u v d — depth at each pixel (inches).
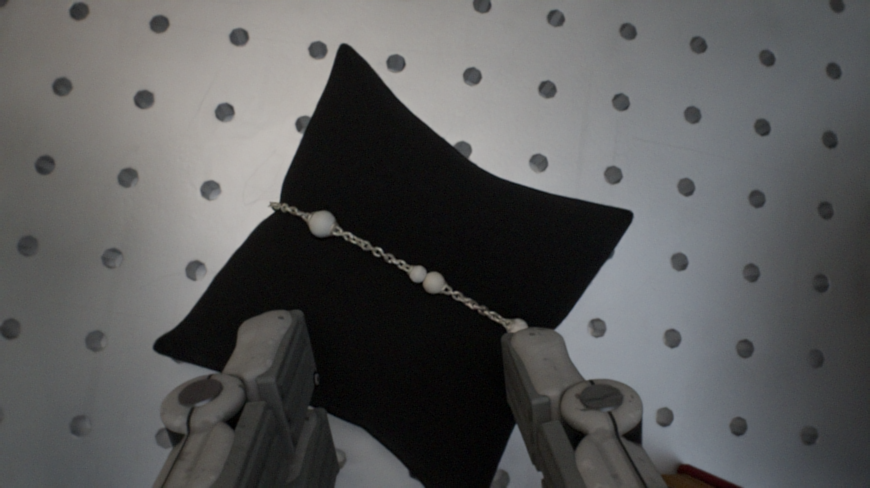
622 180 8.87
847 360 8.91
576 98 8.94
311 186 7.14
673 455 8.53
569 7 9.07
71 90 8.29
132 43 8.43
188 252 8.22
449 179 6.98
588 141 8.89
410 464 7.34
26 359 7.89
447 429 6.86
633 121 8.98
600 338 8.61
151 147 8.32
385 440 7.30
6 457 7.75
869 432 8.83
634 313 8.69
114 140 8.28
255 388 4.95
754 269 9.03
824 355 8.88
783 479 8.64
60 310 7.99
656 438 8.54
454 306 7.05
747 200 9.02
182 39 8.50
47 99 8.25
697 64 9.17
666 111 9.04
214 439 4.29
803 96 9.27
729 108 9.14
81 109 8.28
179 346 7.19
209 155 8.38
